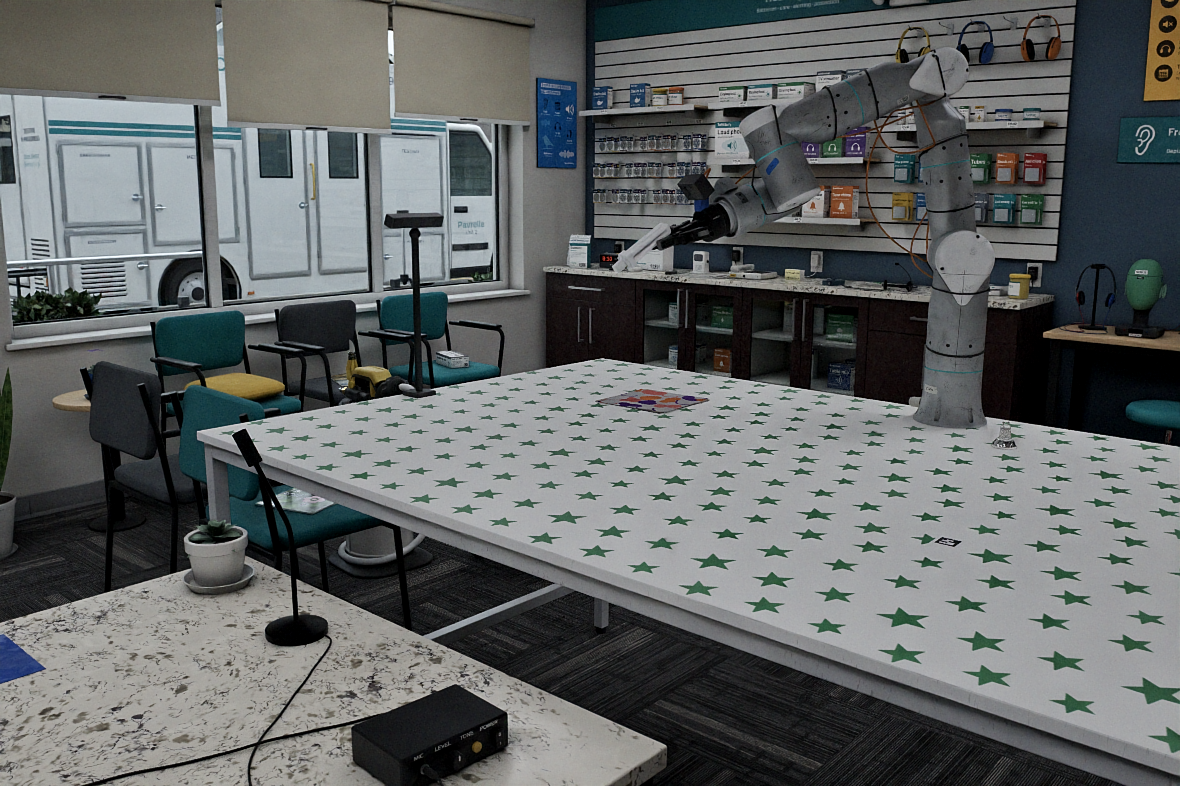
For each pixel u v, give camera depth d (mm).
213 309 4927
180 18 4447
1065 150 4664
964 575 1353
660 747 1180
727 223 2141
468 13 5631
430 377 5076
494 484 1766
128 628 1485
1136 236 4522
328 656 1405
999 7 4747
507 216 6331
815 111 2091
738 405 2419
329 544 3982
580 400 2468
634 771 1140
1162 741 937
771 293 5274
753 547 1460
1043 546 1463
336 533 2870
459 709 1173
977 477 1818
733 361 5491
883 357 4909
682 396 2505
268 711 1254
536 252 6382
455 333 5961
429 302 5505
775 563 1398
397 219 2375
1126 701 1013
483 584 3591
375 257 5622
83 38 4148
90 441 4426
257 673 1352
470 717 1156
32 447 4241
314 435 2107
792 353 5242
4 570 3670
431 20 5490
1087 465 1898
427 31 5479
